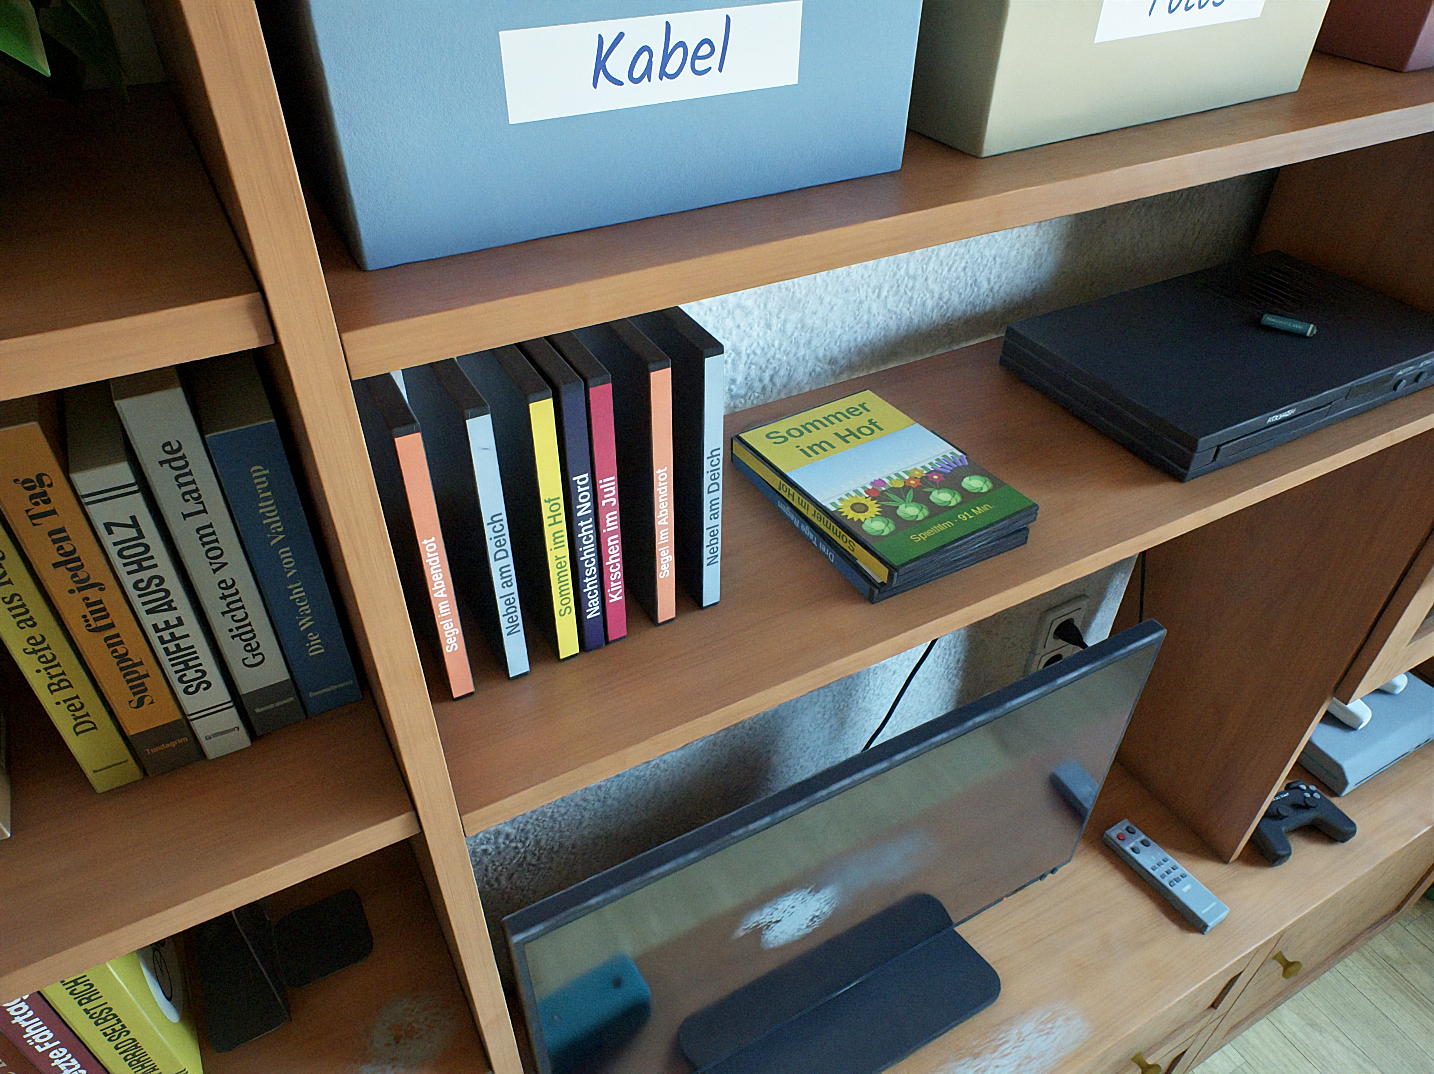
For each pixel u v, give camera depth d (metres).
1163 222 1.017
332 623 0.517
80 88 0.458
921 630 0.641
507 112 0.374
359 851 0.497
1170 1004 1.219
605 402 0.512
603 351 0.564
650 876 0.811
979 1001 1.202
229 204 0.348
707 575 0.627
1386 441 0.834
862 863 0.994
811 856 0.930
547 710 0.578
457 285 0.375
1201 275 0.957
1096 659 1.007
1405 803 1.456
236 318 0.324
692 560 0.631
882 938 1.134
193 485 0.438
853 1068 1.140
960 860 1.117
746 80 0.414
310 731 0.538
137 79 0.508
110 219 0.369
